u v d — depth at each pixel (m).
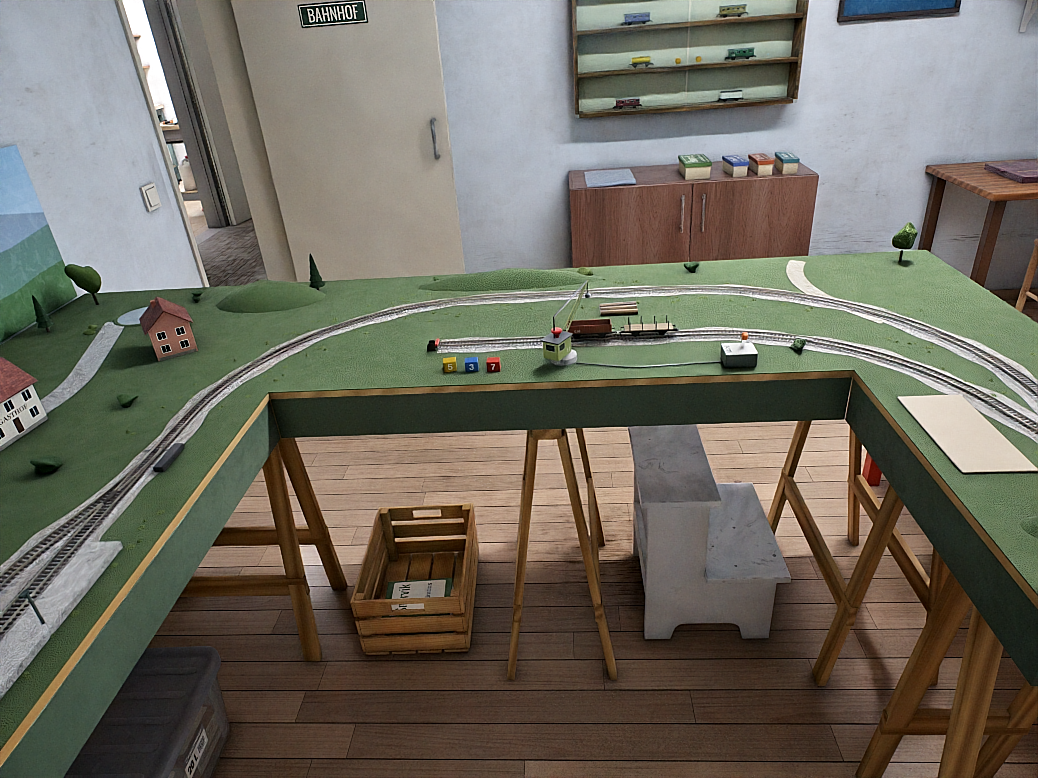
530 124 3.392
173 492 1.093
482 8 3.159
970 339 1.350
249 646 1.986
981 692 1.082
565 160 3.466
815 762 1.570
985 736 1.594
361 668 1.890
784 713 1.681
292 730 1.738
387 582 2.155
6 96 1.773
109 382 1.466
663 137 3.389
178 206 2.540
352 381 1.387
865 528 2.229
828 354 1.340
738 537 1.875
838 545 2.170
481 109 3.370
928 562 2.080
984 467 0.993
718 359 1.355
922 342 1.355
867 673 1.761
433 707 1.767
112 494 1.090
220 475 1.177
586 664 1.848
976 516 0.911
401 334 1.576
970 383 1.205
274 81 3.129
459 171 3.521
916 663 1.237
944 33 3.110
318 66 3.081
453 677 1.842
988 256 3.000
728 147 3.395
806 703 1.700
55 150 1.938
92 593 0.905
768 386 1.307
